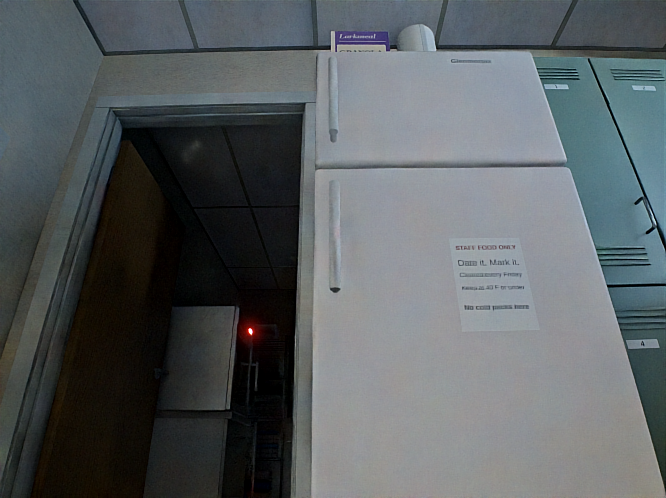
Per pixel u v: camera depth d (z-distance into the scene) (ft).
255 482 12.811
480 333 2.632
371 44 4.567
